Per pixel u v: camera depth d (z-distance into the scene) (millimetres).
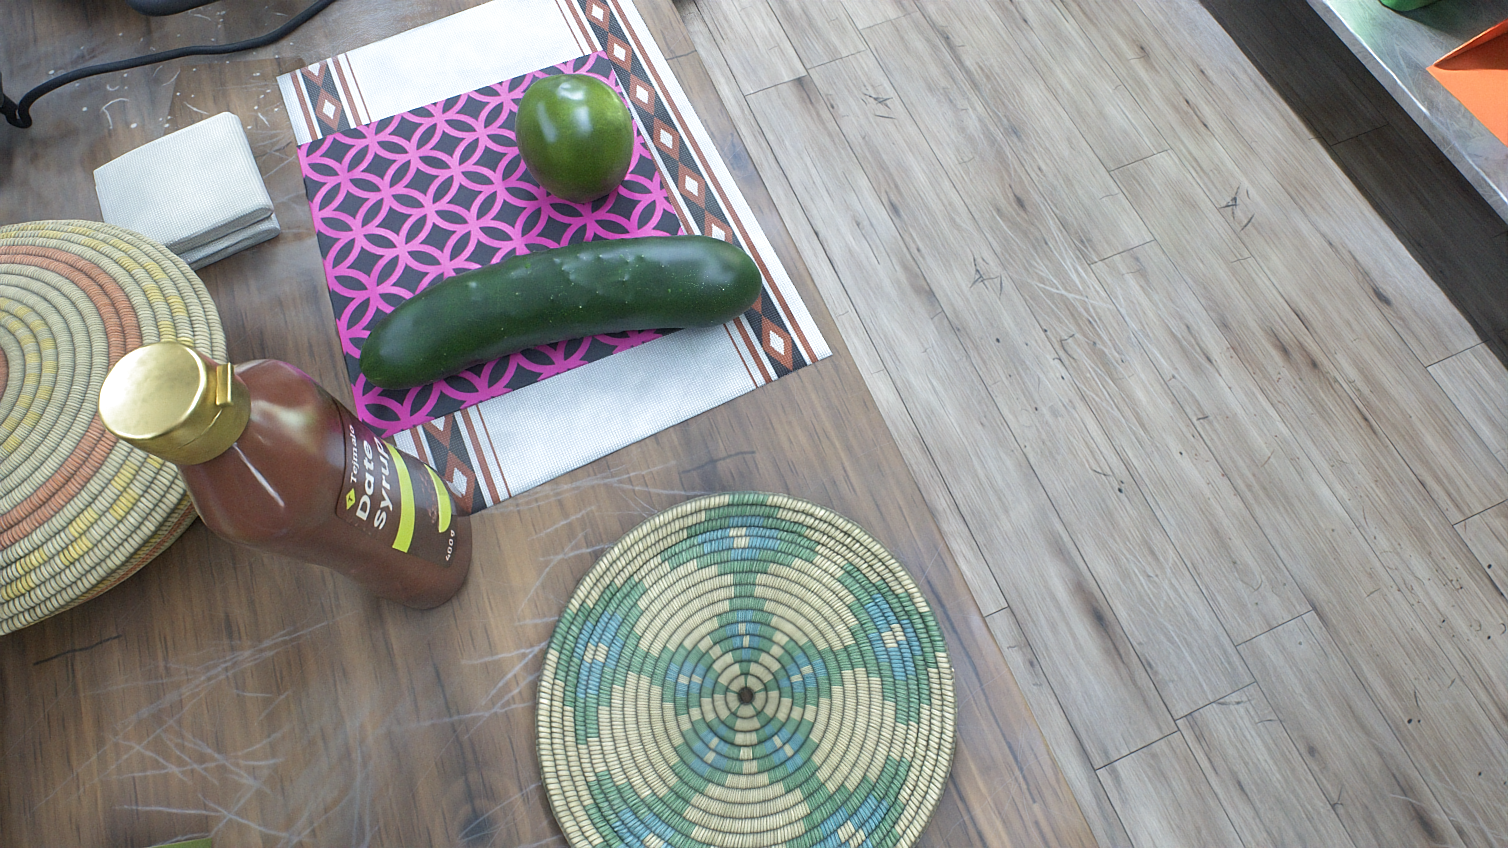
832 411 484
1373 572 1253
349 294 515
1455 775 1147
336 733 422
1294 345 1397
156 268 431
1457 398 1357
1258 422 1346
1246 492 1303
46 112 578
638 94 574
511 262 465
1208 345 1399
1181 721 1178
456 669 433
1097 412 1357
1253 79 1614
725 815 400
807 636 432
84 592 381
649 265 458
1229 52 1641
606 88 493
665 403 486
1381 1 1364
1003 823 402
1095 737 1173
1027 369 1387
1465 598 1237
